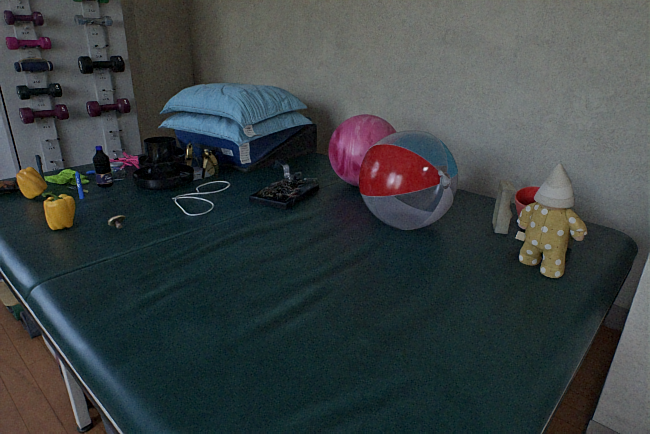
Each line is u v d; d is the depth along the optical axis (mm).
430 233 1385
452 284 1106
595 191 1684
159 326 920
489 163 1945
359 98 2341
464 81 1923
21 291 1080
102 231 1352
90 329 906
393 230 1403
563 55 1635
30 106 2082
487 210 1582
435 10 1926
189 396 743
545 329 936
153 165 1690
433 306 1014
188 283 1087
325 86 2483
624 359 1109
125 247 1254
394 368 816
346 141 1644
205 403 729
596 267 1195
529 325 948
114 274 1113
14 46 1922
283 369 810
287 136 2118
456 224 1459
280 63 2681
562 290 1083
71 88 2192
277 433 679
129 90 2407
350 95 2377
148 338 883
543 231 1114
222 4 2908
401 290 1072
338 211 1550
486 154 1944
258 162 1986
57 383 1429
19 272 1128
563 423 1319
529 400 752
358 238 1342
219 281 1093
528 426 712
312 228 1404
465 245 1307
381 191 1302
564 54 1632
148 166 1786
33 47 2003
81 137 2289
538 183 1823
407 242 1319
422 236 1362
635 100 1521
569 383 888
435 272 1159
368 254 1250
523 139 1817
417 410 725
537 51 1692
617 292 1215
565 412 1358
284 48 2624
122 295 1026
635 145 1556
